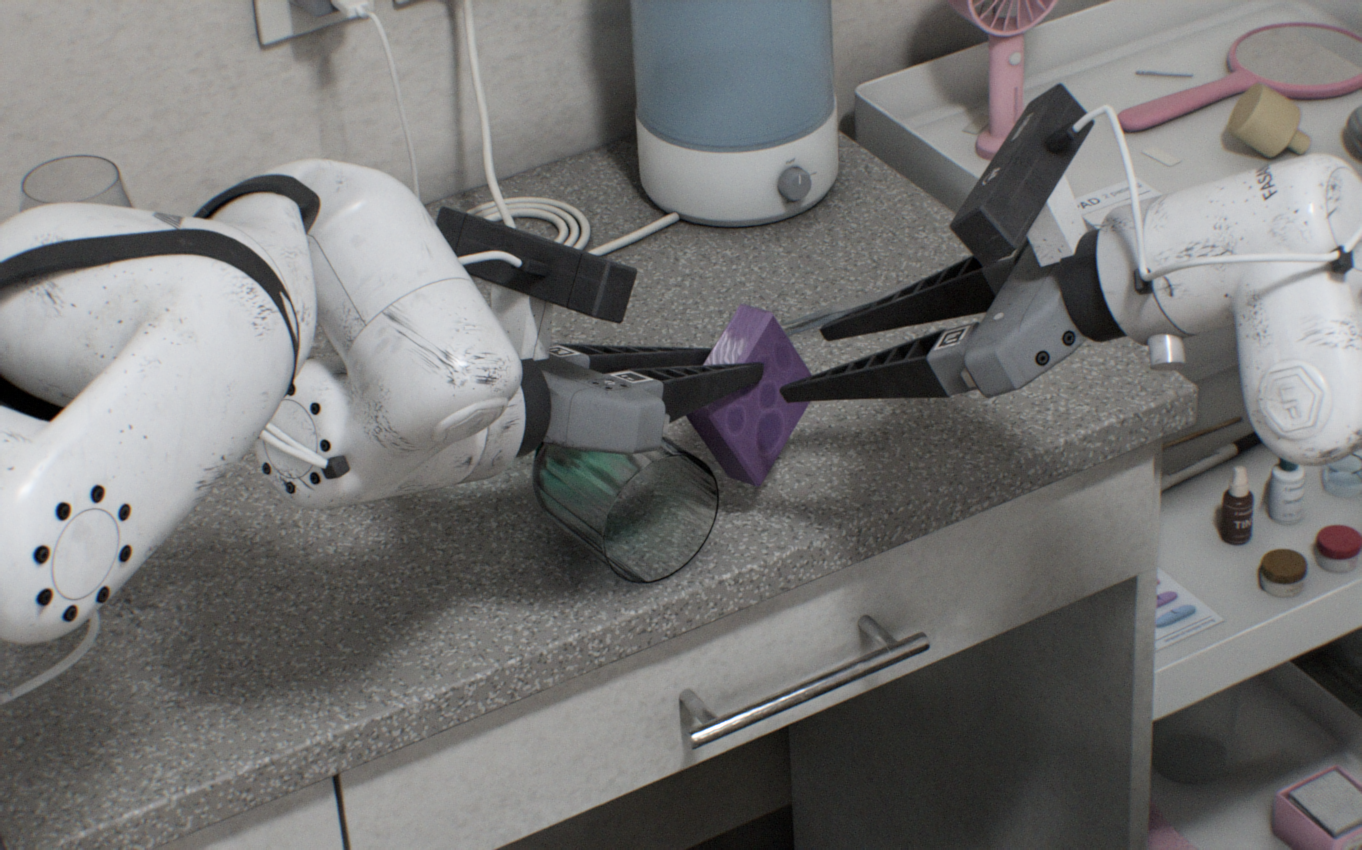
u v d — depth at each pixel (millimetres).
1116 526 2049
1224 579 2462
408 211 1561
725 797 2694
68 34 2041
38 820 1711
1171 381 2008
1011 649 2298
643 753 1919
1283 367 1592
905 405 2001
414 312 1530
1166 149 2350
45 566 1210
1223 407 2659
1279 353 1595
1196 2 2499
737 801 2704
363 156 2204
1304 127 2367
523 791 1881
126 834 1716
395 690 1790
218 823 1770
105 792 1728
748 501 1924
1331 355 1582
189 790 1727
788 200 2184
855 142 2433
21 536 1201
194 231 1292
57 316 1289
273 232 1433
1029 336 1676
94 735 1770
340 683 1798
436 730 1800
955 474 1936
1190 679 2324
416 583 1873
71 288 1288
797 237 2180
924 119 2404
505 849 2586
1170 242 1632
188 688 1801
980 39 2451
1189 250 1625
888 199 2217
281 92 2146
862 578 1948
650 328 2093
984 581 2007
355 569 1888
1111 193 2298
